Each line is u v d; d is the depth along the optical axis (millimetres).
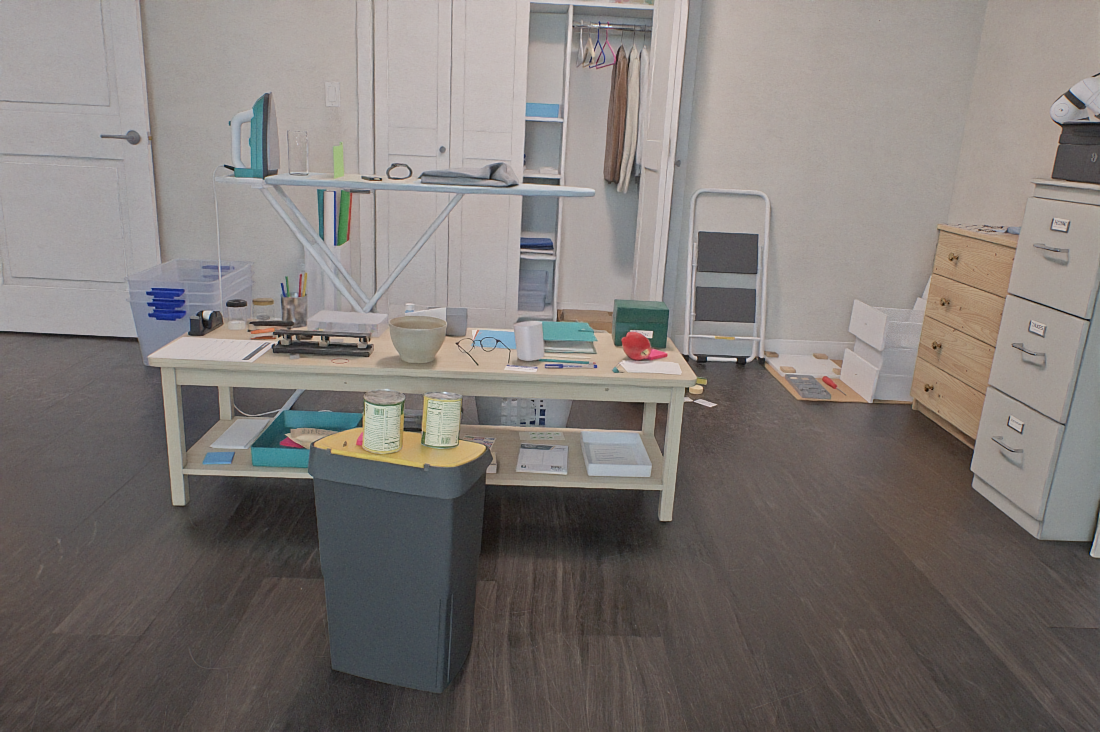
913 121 3991
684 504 2526
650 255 3893
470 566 1652
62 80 3673
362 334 2325
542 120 4296
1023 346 2491
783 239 4135
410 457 1524
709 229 4109
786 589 2076
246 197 3998
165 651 1715
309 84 3861
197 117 3888
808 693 1688
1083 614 2032
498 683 1670
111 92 3691
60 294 3944
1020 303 2514
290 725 1526
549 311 4678
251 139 2720
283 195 2857
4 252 3896
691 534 2337
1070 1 3259
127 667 1660
